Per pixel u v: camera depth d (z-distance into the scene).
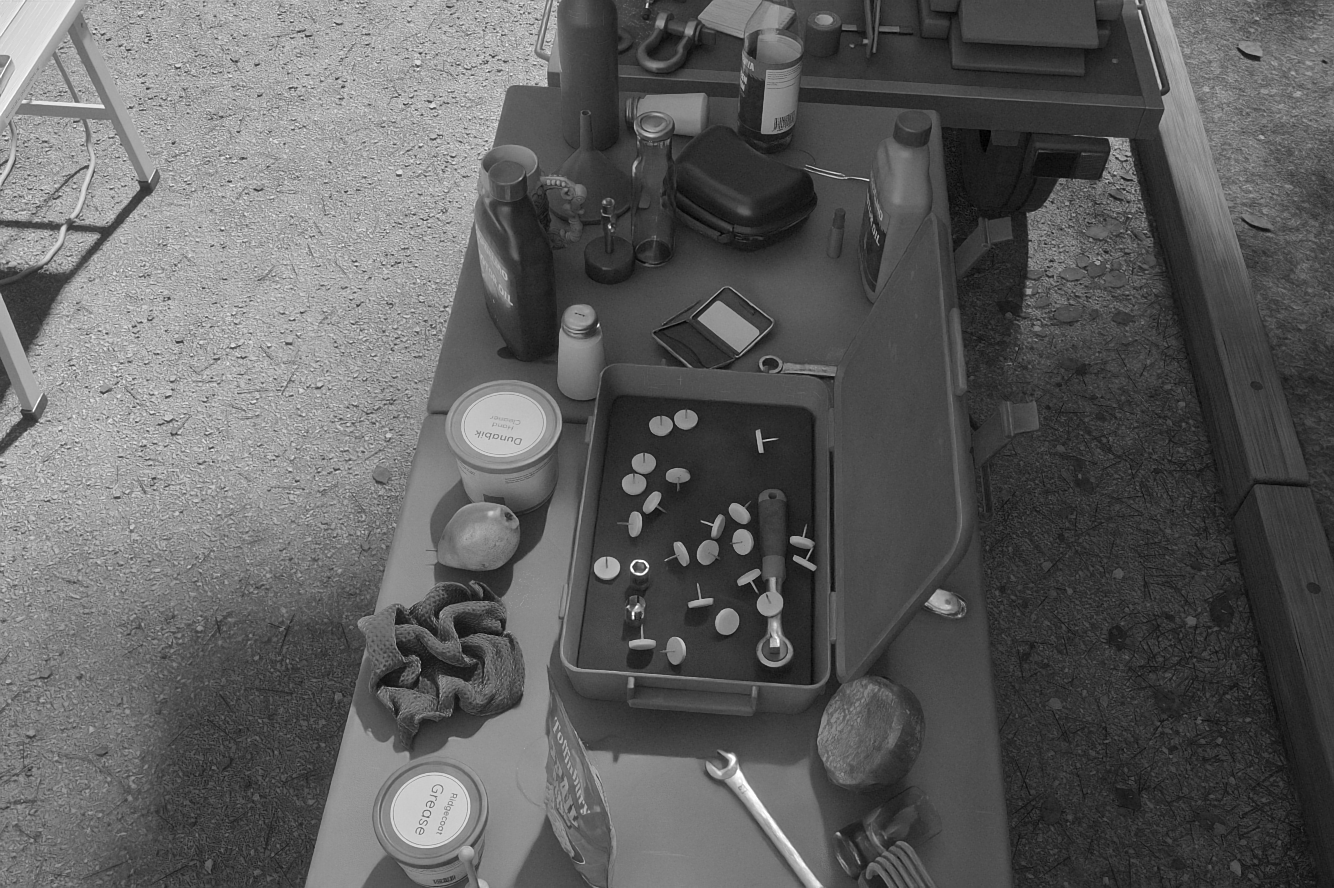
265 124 2.918
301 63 3.066
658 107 1.689
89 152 2.794
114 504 2.245
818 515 1.290
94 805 1.902
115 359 2.459
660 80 2.020
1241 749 1.994
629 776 1.147
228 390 2.415
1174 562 2.212
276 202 2.751
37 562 2.167
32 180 2.781
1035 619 2.135
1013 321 2.570
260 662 2.056
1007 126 2.039
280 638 2.084
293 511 2.243
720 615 1.194
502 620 1.246
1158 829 1.910
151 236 2.677
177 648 2.069
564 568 1.285
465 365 1.454
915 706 1.099
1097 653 2.096
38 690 2.018
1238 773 1.965
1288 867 1.878
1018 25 2.009
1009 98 2.001
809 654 1.194
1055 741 1.997
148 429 2.348
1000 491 2.301
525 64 3.081
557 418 1.286
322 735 1.979
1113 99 2.005
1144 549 2.228
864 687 1.130
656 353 1.471
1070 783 1.953
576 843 1.020
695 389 1.385
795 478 1.324
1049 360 2.505
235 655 2.063
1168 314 2.591
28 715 1.991
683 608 1.223
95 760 1.946
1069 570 2.197
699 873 1.093
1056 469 2.335
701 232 1.542
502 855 1.100
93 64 2.476
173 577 2.153
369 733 1.168
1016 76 2.040
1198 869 1.873
